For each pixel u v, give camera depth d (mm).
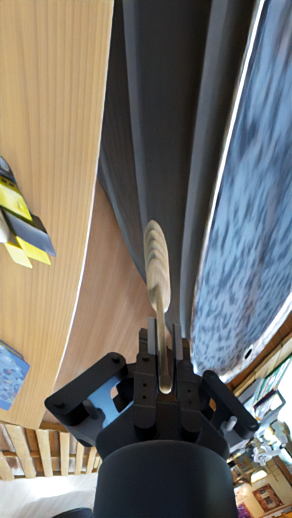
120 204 583
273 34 321
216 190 346
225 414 91
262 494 6482
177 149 383
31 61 221
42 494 2058
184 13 341
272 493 6333
